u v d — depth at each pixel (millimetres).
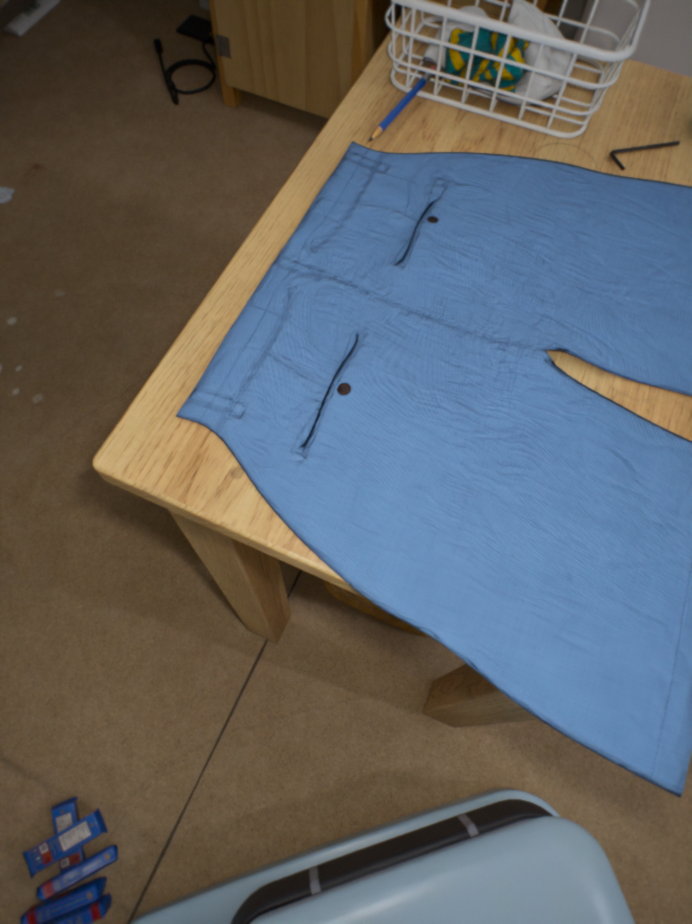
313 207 509
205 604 1106
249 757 1005
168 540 1154
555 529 399
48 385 1285
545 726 1041
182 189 1535
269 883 851
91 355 1320
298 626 1096
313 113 1556
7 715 1018
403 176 527
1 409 1257
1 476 1196
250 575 652
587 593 381
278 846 954
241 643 1080
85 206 1499
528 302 475
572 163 551
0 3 1664
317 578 1134
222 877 935
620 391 451
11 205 1492
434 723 1037
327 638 1089
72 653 1063
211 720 1026
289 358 446
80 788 978
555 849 747
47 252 1435
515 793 938
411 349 452
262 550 408
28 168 1546
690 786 1010
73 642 1071
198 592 1115
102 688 1041
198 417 425
